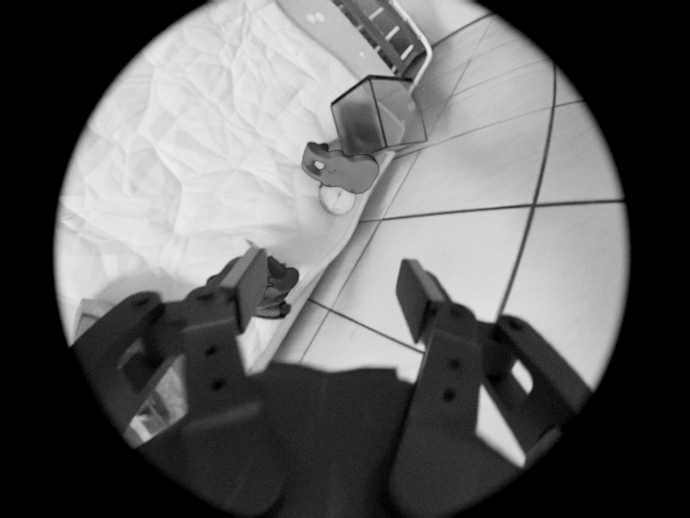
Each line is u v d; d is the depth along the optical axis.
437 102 0.491
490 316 0.182
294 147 0.292
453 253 0.243
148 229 0.218
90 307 0.179
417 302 0.096
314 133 0.304
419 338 0.094
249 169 0.266
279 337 0.295
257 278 0.106
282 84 0.278
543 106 0.260
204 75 0.233
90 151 0.183
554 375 0.056
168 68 0.211
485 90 0.379
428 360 0.053
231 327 0.057
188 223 0.237
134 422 0.186
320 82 0.304
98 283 0.197
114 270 0.204
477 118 0.349
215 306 0.071
